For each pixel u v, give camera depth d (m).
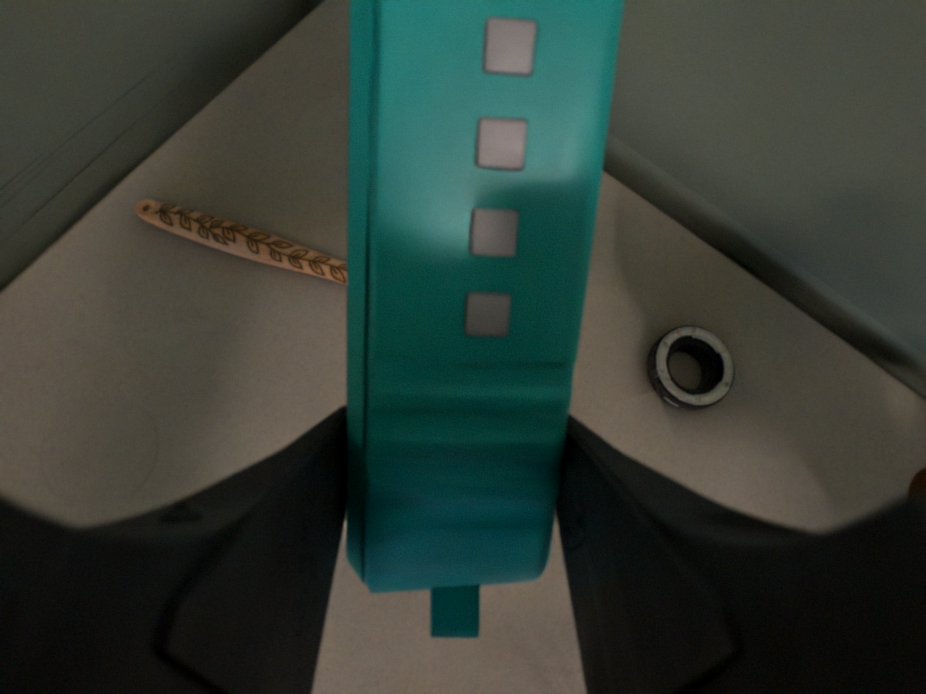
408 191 0.106
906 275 0.437
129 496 0.398
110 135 0.522
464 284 0.112
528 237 0.111
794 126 0.401
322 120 0.492
